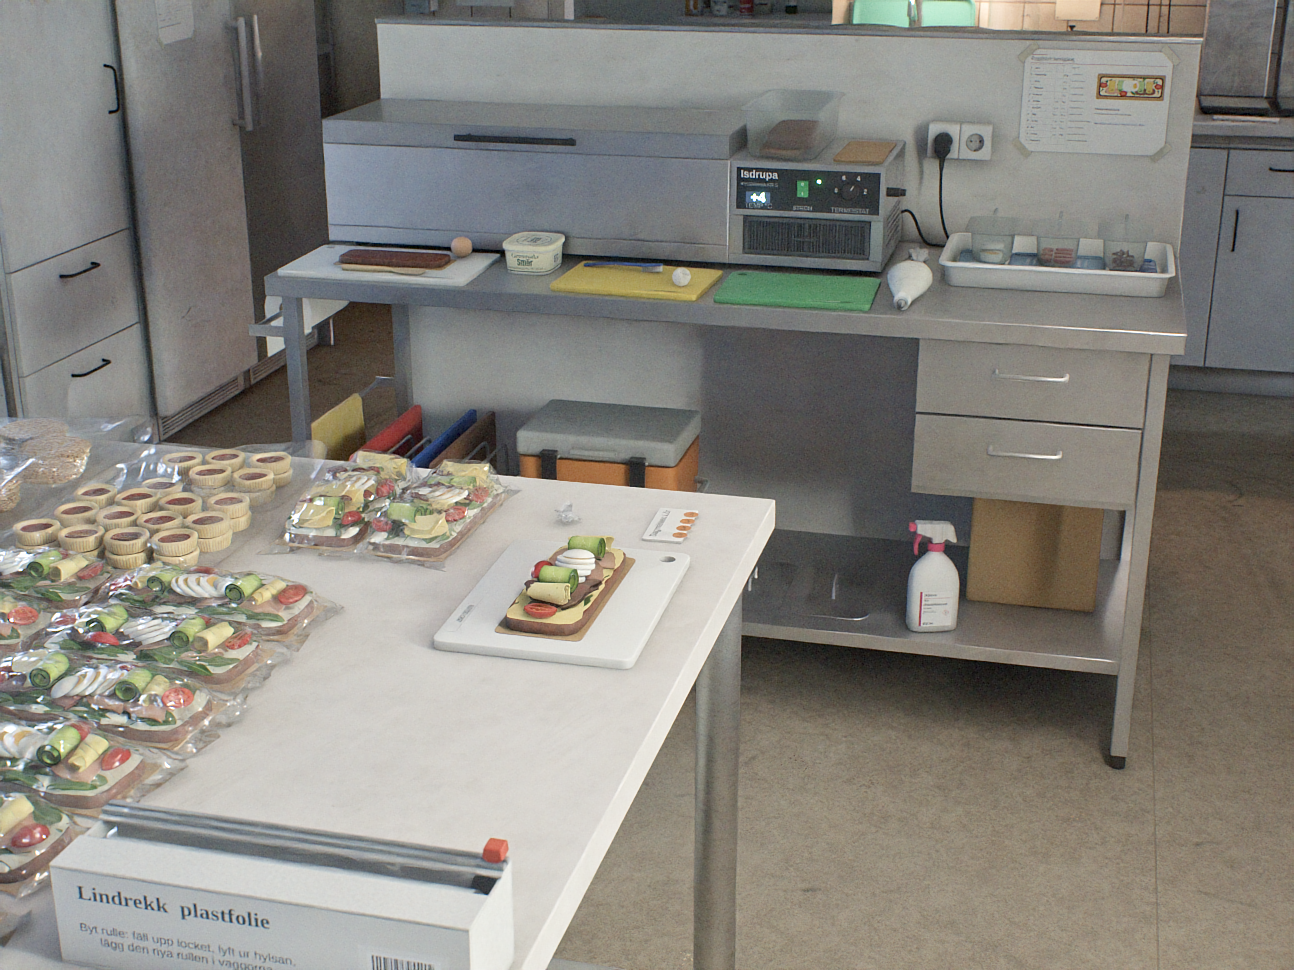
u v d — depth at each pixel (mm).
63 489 2334
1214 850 3203
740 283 3448
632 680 1801
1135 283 3376
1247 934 2957
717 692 2315
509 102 3979
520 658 1847
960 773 3468
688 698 3773
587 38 3884
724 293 3372
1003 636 3547
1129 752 3547
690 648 1872
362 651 1866
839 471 4082
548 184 3644
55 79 4651
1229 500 4900
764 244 3603
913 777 3454
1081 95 3659
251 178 5647
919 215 3832
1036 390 3258
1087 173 3712
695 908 2455
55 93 4656
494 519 2229
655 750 1726
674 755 3538
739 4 8765
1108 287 3393
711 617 1948
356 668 1828
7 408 4564
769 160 3525
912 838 3243
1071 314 3267
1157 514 4799
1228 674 3878
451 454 3841
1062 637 3542
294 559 2105
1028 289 3435
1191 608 4211
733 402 4090
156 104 5042
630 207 3616
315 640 1892
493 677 1808
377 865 1352
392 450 3964
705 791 2372
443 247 3812
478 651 1856
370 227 3778
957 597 3551
